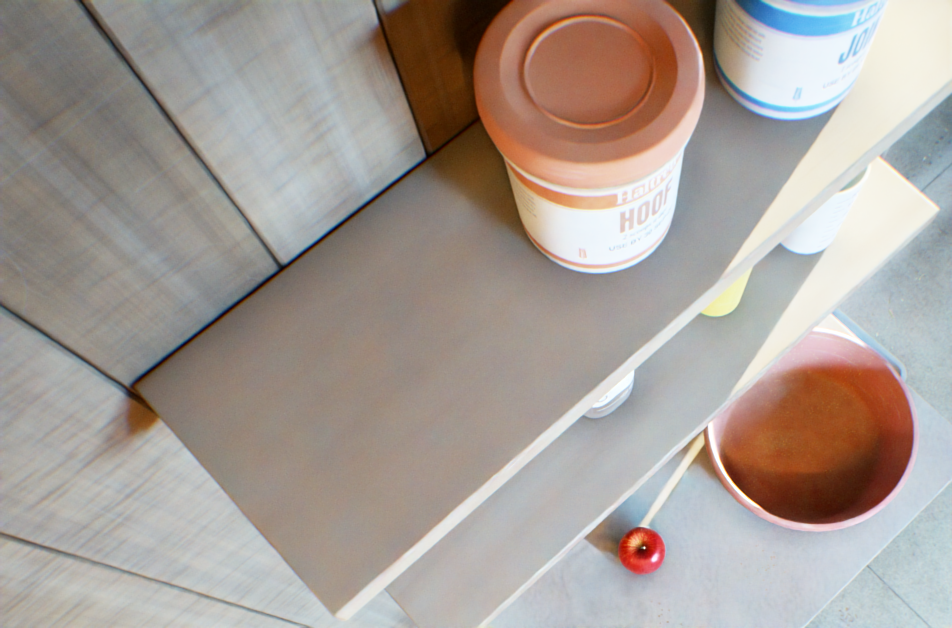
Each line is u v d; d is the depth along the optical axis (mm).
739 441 1296
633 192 484
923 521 2025
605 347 555
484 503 860
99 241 451
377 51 491
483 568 844
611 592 1245
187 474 663
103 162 420
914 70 610
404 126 552
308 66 464
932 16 622
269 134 479
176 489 667
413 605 834
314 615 1090
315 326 556
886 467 1256
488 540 851
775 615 1240
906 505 1283
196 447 535
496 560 846
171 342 545
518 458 537
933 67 611
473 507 544
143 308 507
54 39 362
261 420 540
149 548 702
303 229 555
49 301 457
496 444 538
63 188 415
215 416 540
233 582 857
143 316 512
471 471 533
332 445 536
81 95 388
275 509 526
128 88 401
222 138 459
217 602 865
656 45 465
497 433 540
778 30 522
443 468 534
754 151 592
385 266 567
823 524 1175
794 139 595
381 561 519
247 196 501
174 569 755
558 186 468
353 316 558
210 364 548
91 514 615
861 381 1289
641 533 1197
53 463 549
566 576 1250
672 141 452
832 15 500
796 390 1318
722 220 579
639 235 534
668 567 1255
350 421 540
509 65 460
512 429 540
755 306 917
